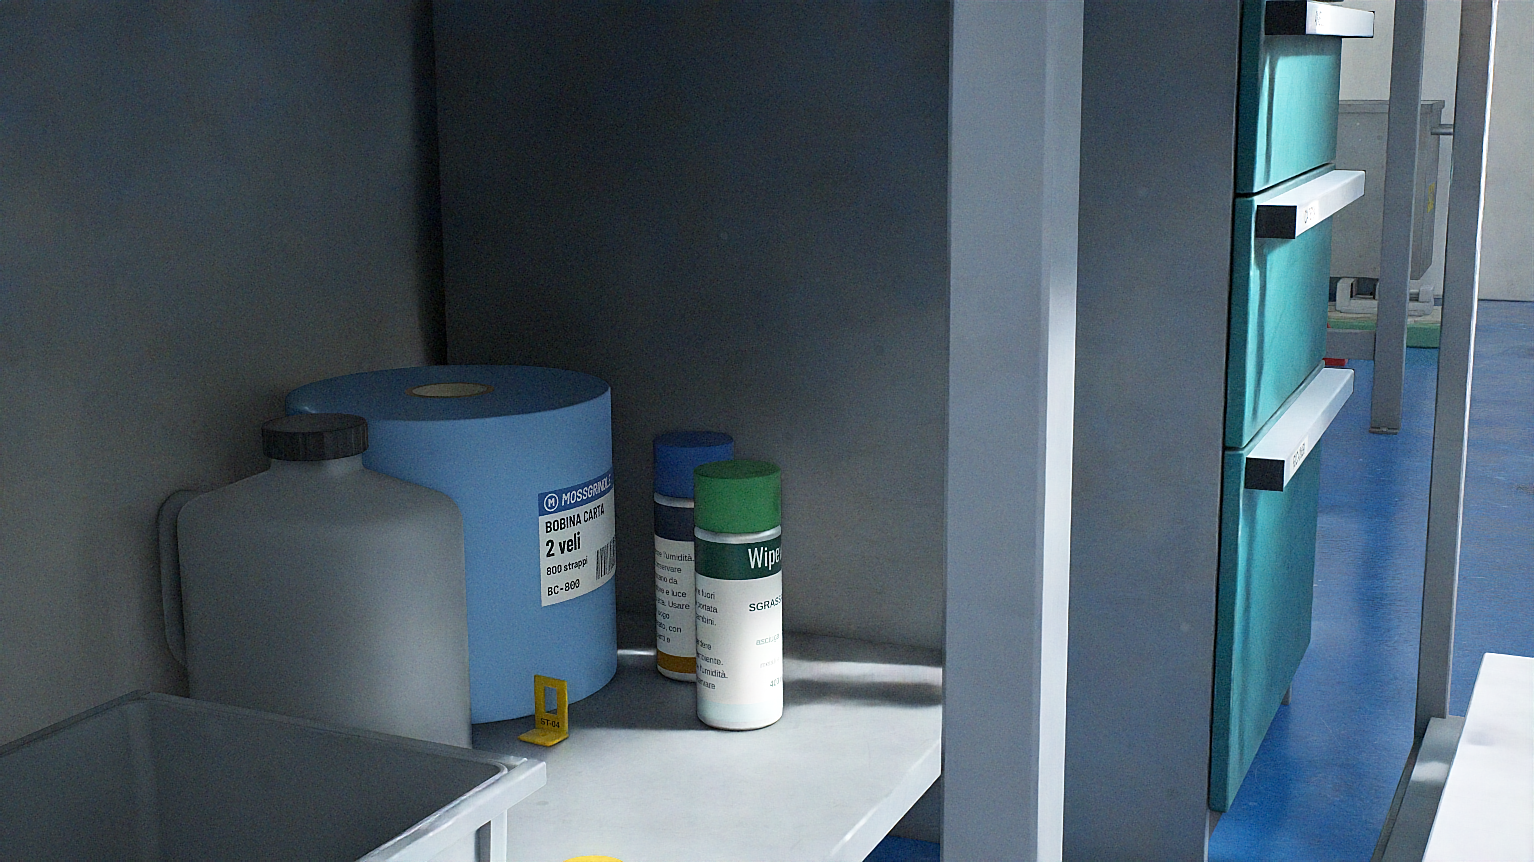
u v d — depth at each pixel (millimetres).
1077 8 416
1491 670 1337
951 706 442
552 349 1719
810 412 1628
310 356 1642
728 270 1634
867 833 1269
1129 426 1517
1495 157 5146
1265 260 1517
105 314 1410
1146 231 1482
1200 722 1540
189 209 1486
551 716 1419
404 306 1768
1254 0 1420
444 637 1292
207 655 1294
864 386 1603
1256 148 1440
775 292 1620
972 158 414
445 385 1550
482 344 1749
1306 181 1703
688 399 1673
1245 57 1430
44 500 1367
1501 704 1267
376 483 1287
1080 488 1543
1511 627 2265
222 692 1293
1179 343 1488
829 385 1616
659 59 1622
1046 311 415
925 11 1520
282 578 1249
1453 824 1072
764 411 1645
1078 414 1532
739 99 1599
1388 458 3207
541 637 1458
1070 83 416
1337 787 1777
